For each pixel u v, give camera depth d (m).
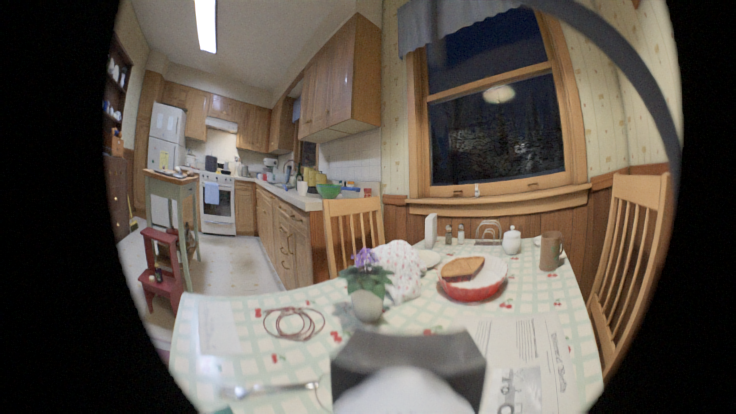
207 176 1.960
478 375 0.057
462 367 0.062
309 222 0.971
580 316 0.137
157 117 1.092
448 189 1.159
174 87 1.580
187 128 1.852
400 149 1.385
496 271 0.471
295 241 1.142
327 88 1.622
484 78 1.075
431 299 0.427
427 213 1.155
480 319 0.299
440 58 0.066
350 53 1.429
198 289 0.698
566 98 0.675
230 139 2.849
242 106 2.918
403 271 0.475
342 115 1.389
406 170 1.326
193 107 1.983
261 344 0.182
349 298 0.433
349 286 0.334
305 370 0.171
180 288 0.433
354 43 1.411
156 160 1.033
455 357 0.074
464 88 1.162
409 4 1.414
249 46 2.043
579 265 0.469
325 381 0.162
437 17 0.062
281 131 2.805
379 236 1.070
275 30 1.917
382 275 0.380
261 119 3.261
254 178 2.971
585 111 0.569
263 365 0.140
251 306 0.270
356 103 1.366
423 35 1.282
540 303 0.257
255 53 2.224
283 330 0.247
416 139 1.291
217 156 2.559
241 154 3.033
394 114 1.464
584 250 0.468
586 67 0.562
